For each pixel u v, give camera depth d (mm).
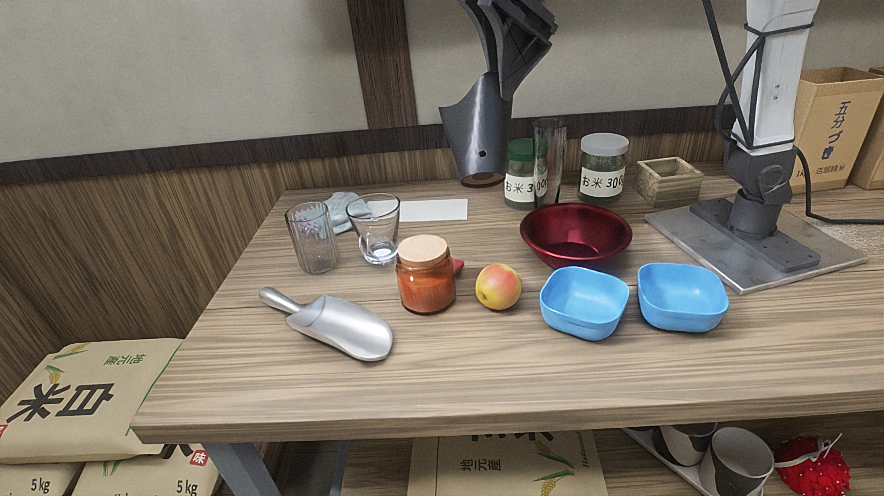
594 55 838
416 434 497
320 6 796
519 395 491
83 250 1091
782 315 557
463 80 866
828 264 615
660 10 794
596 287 598
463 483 942
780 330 536
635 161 954
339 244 785
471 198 890
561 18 804
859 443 1020
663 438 1008
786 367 490
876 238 674
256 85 873
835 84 696
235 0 790
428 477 993
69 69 854
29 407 860
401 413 484
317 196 954
